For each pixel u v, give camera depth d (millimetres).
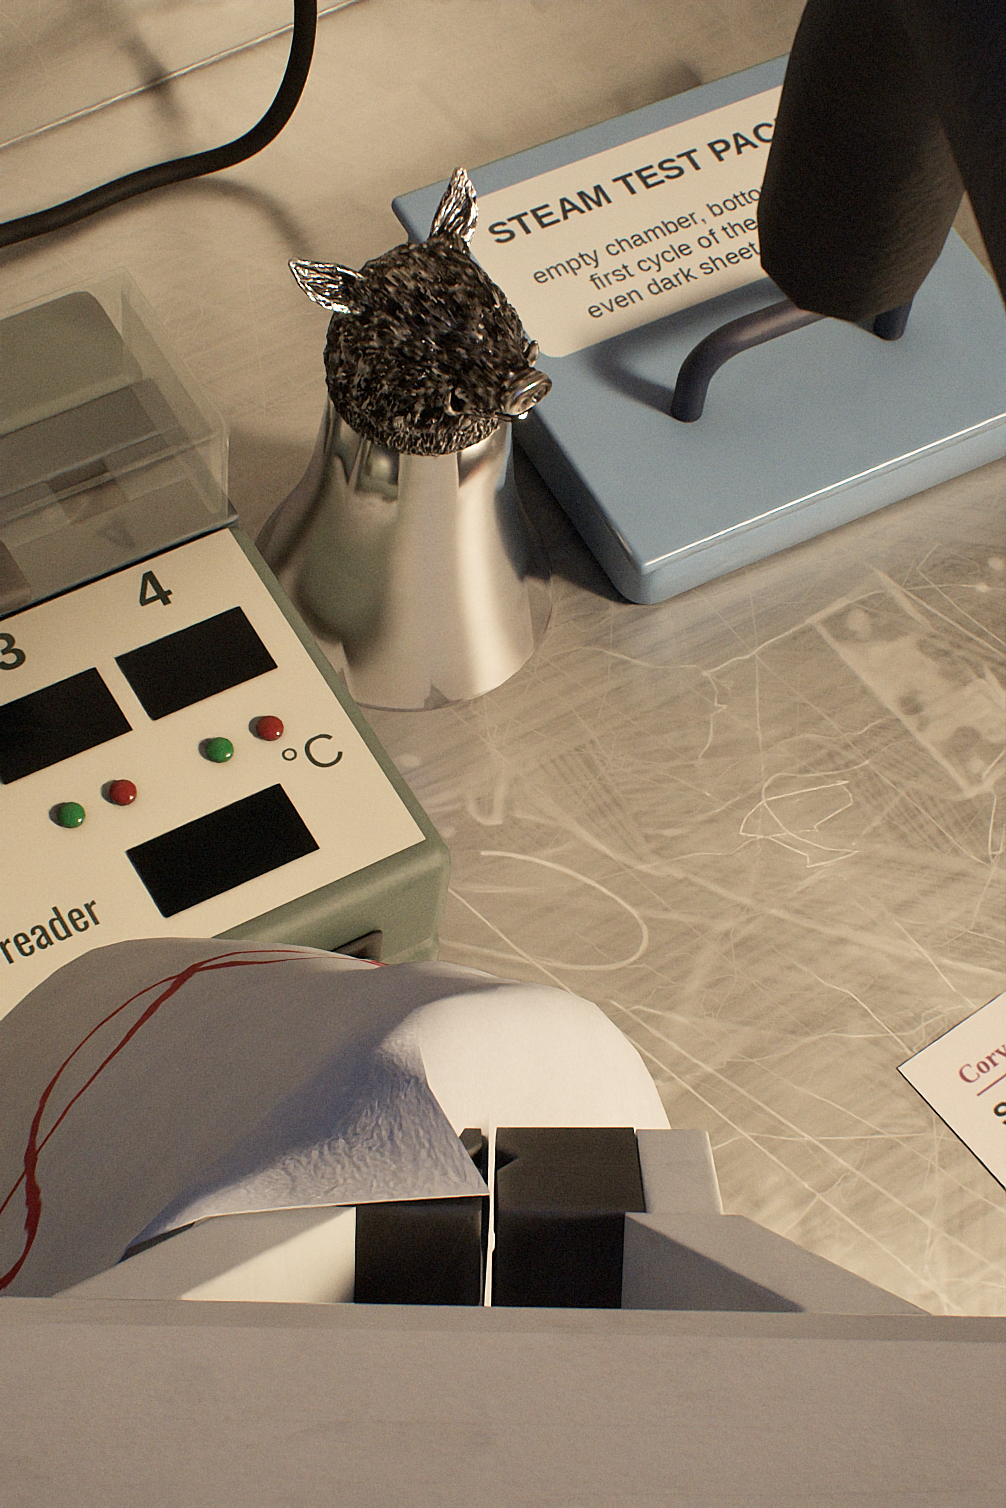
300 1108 214
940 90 52
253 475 811
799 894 763
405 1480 153
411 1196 205
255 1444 156
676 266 821
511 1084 228
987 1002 752
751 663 795
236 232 850
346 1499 151
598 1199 207
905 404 805
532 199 828
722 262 823
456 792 769
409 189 862
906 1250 719
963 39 50
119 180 848
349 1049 219
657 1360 165
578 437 791
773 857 767
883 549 815
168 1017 375
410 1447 156
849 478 792
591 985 746
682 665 793
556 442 791
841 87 67
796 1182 725
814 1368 165
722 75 892
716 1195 208
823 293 79
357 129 872
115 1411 158
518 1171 211
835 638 800
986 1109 737
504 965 747
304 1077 219
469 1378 163
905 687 795
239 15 870
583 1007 252
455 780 771
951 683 796
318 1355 165
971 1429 159
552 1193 208
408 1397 161
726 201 833
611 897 758
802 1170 727
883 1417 160
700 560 790
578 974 747
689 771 777
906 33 55
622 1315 171
